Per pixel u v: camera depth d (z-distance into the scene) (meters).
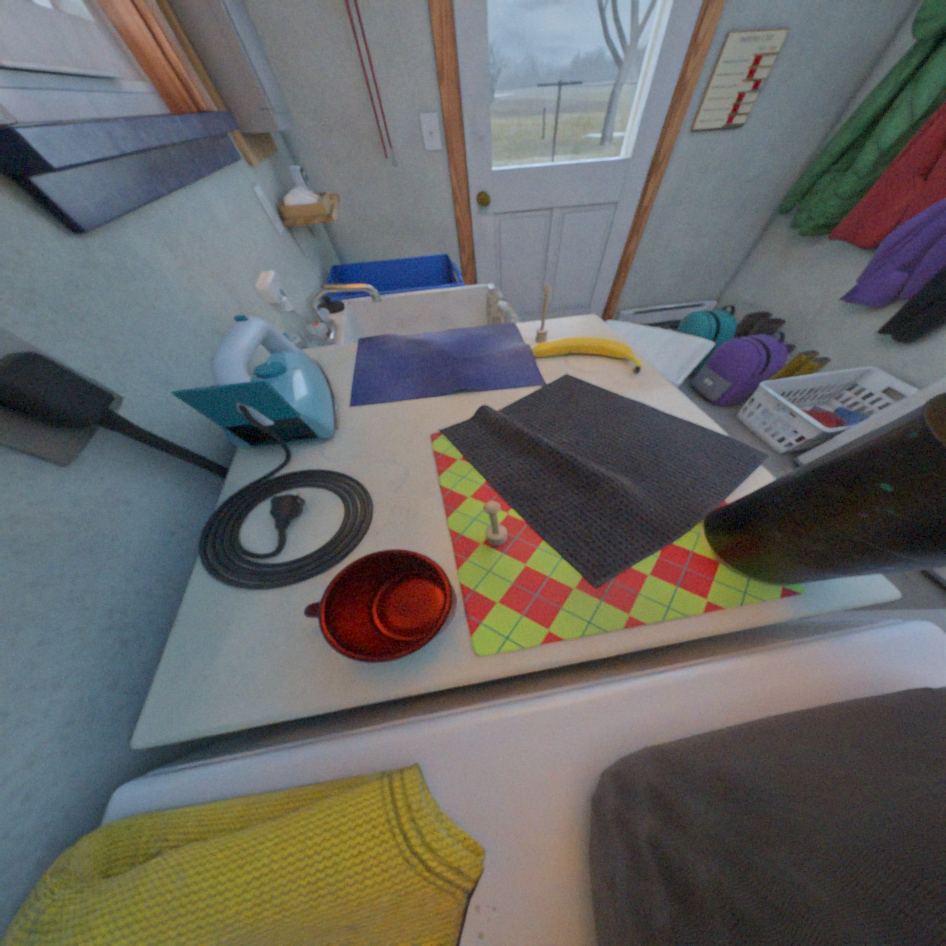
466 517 0.333
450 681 0.243
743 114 1.349
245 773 0.214
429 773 0.210
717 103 1.304
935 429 0.188
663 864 0.114
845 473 0.178
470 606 0.275
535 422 0.419
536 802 0.199
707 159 1.483
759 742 0.174
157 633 0.305
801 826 0.114
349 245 1.556
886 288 1.360
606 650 0.251
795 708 0.223
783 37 1.171
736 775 0.147
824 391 1.622
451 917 0.159
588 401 0.446
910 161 1.163
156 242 0.439
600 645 0.253
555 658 0.249
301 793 0.198
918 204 1.219
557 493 0.345
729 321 1.636
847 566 0.203
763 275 1.912
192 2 0.628
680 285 2.084
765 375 1.530
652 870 0.119
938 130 1.093
